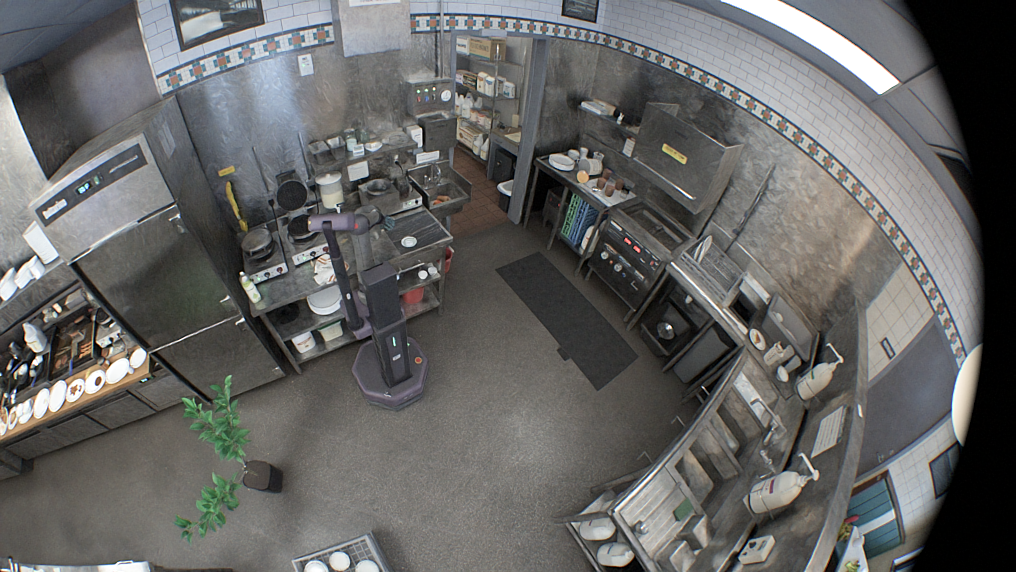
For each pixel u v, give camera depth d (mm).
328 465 1991
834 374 765
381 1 1334
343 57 1648
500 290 2981
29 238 811
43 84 666
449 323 2757
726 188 1801
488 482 1899
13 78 412
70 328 1612
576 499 1755
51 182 753
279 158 1931
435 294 2708
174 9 940
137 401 1814
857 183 644
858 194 660
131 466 1785
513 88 3475
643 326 2439
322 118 1882
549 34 2038
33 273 855
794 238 1319
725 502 904
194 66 1249
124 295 1201
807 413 852
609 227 2463
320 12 1377
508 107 3909
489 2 1692
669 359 2388
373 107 1987
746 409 1207
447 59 1935
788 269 1431
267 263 1864
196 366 1764
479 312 2823
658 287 2151
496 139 3708
